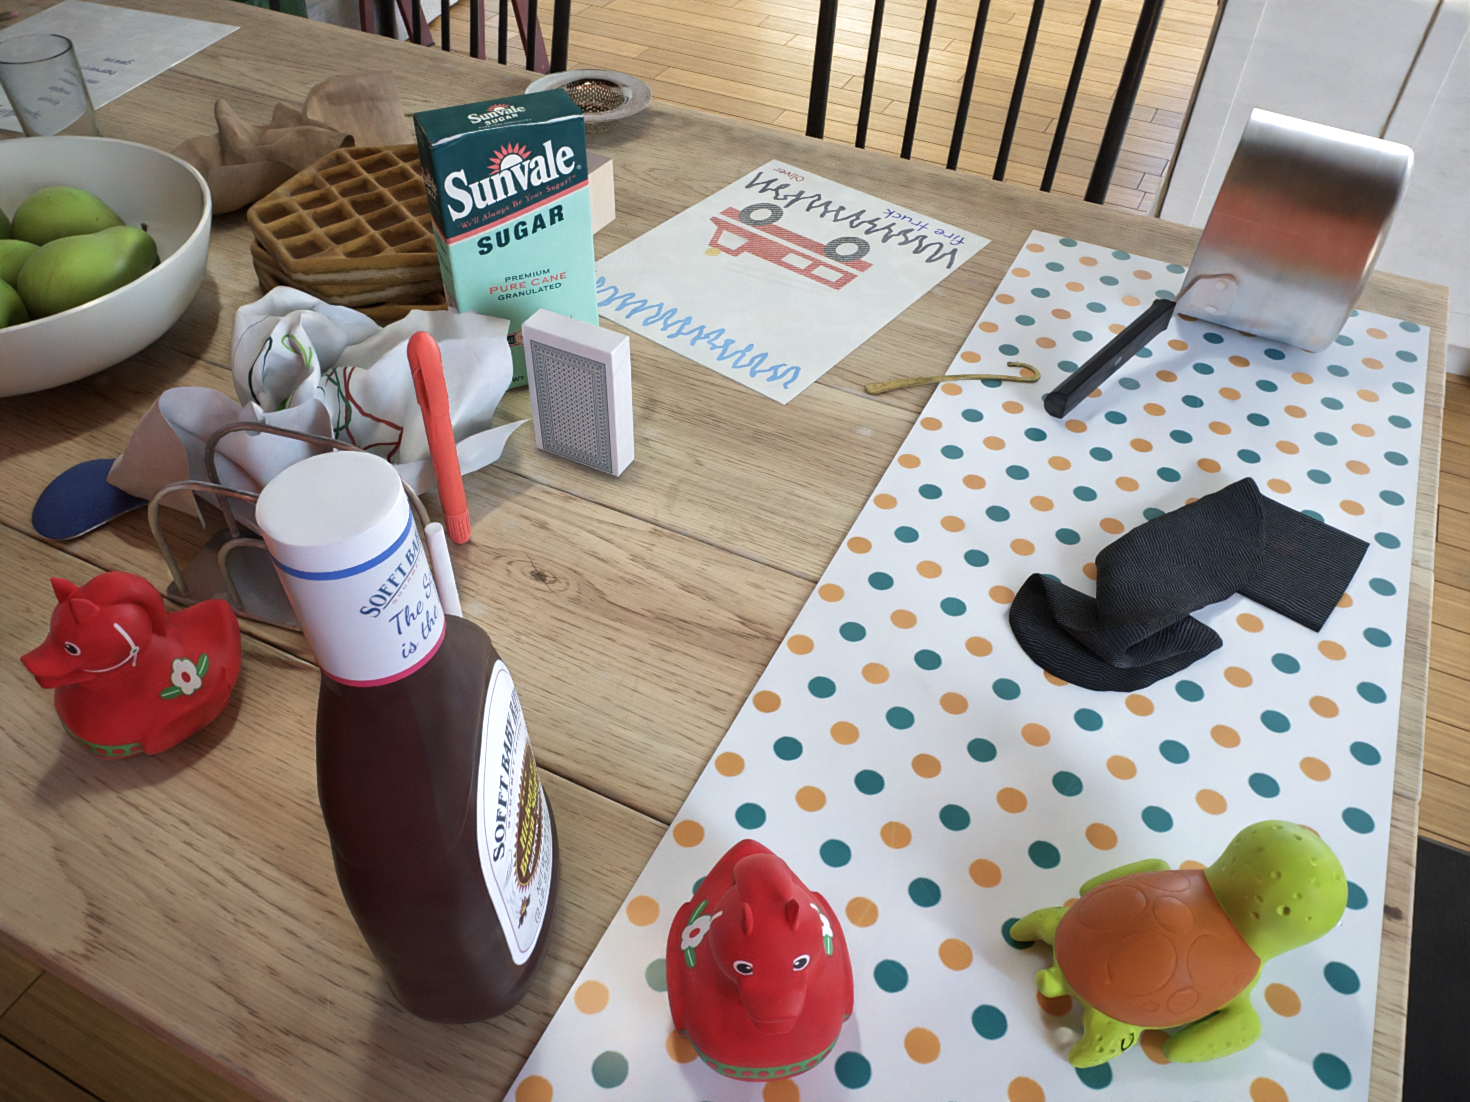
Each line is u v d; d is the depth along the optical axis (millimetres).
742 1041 408
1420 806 1424
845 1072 436
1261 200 713
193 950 467
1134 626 563
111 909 479
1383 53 1762
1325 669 587
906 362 777
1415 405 753
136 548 632
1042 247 891
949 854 505
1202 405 748
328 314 687
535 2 1552
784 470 693
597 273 848
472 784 367
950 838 511
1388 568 642
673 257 867
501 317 700
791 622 604
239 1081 443
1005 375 764
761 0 3415
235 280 831
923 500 674
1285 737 556
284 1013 449
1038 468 698
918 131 2790
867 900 488
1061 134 1261
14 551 628
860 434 720
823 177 970
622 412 657
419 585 332
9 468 677
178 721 516
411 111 1044
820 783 530
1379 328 819
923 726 555
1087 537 654
